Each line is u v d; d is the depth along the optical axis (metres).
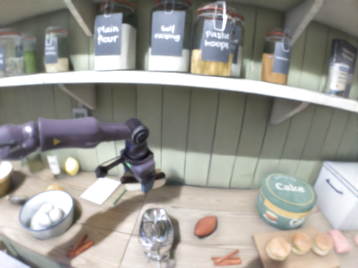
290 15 0.434
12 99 0.648
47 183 0.622
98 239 0.436
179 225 0.527
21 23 0.512
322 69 0.519
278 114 0.540
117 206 0.577
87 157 0.727
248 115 0.608
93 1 0.470
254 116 0.608
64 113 0.656
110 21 0.404
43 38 0.539
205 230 0.462
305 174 0.683
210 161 0.690
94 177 0.717
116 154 0.712
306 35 0.484
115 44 0.428
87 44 0.548
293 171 0.681
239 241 0.473
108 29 0.412
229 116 0.615
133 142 0.364
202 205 0.623
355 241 0.400
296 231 0.475
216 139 0.651
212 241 0.473
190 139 0.658
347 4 0.280
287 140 0.631
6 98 0.648
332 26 0.447
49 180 0.643
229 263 0.396
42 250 0.352
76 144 0.269
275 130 0.621
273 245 0.393
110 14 0.394
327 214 0.535
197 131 0.645
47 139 0.223
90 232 0.453
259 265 0.390
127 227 0.497
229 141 0.650
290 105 0.463
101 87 0.606
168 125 0.644
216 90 0.585
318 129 0.604
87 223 0.482
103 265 0.363
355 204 0.414
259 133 0.630
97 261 0.370
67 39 0.542
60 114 0.659
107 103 0.628
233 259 0.409
